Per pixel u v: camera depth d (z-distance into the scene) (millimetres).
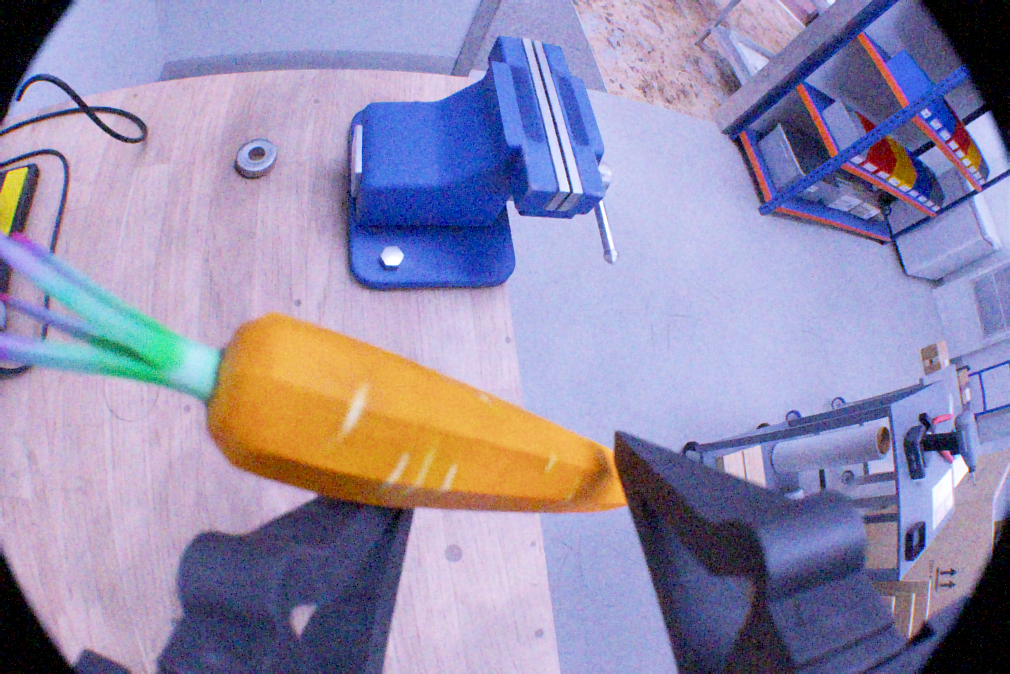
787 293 1887
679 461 100
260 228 339
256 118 361
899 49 1272
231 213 334
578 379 1418
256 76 372
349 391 74
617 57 1963
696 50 2275
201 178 332
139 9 806
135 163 312
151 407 277
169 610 239
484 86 310
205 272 316
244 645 51
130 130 316
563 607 1209
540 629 324
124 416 267
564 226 1556
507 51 304
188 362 66
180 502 267
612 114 1810
